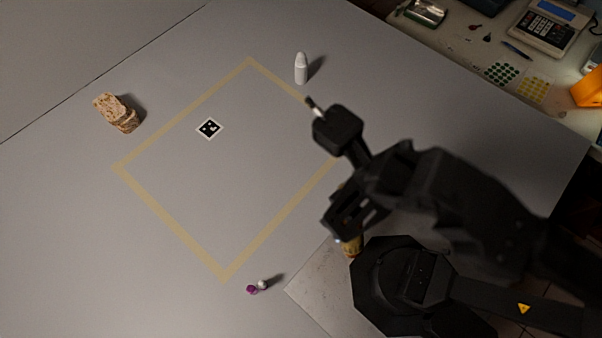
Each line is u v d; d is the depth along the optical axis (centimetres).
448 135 85.5
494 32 123.9
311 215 76.3
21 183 80.3
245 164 82.2
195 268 71.3
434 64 96.0
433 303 50.9
